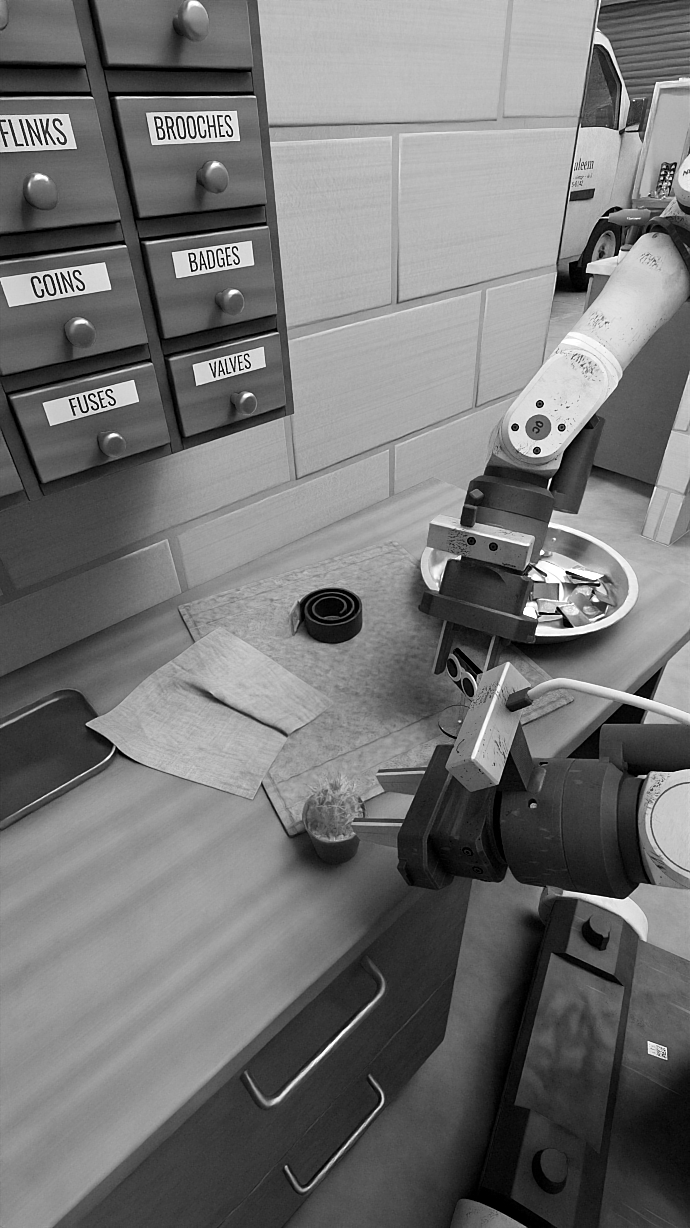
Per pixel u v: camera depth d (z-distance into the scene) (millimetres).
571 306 5702
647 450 2615
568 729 697
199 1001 491
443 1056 1122
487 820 429
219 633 848
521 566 522
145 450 537
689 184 519
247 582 952
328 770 660
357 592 914
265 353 571
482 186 975
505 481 586
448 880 455
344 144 792
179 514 879
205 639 839
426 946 727
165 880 572
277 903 551
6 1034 477
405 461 1152
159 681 782
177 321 504
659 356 2417
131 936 533
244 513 956
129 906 554
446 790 468
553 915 1138
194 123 447
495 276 1088
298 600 840
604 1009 1005
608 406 2663
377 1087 810
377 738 692
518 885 1370
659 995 1038
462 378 1152
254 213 512
